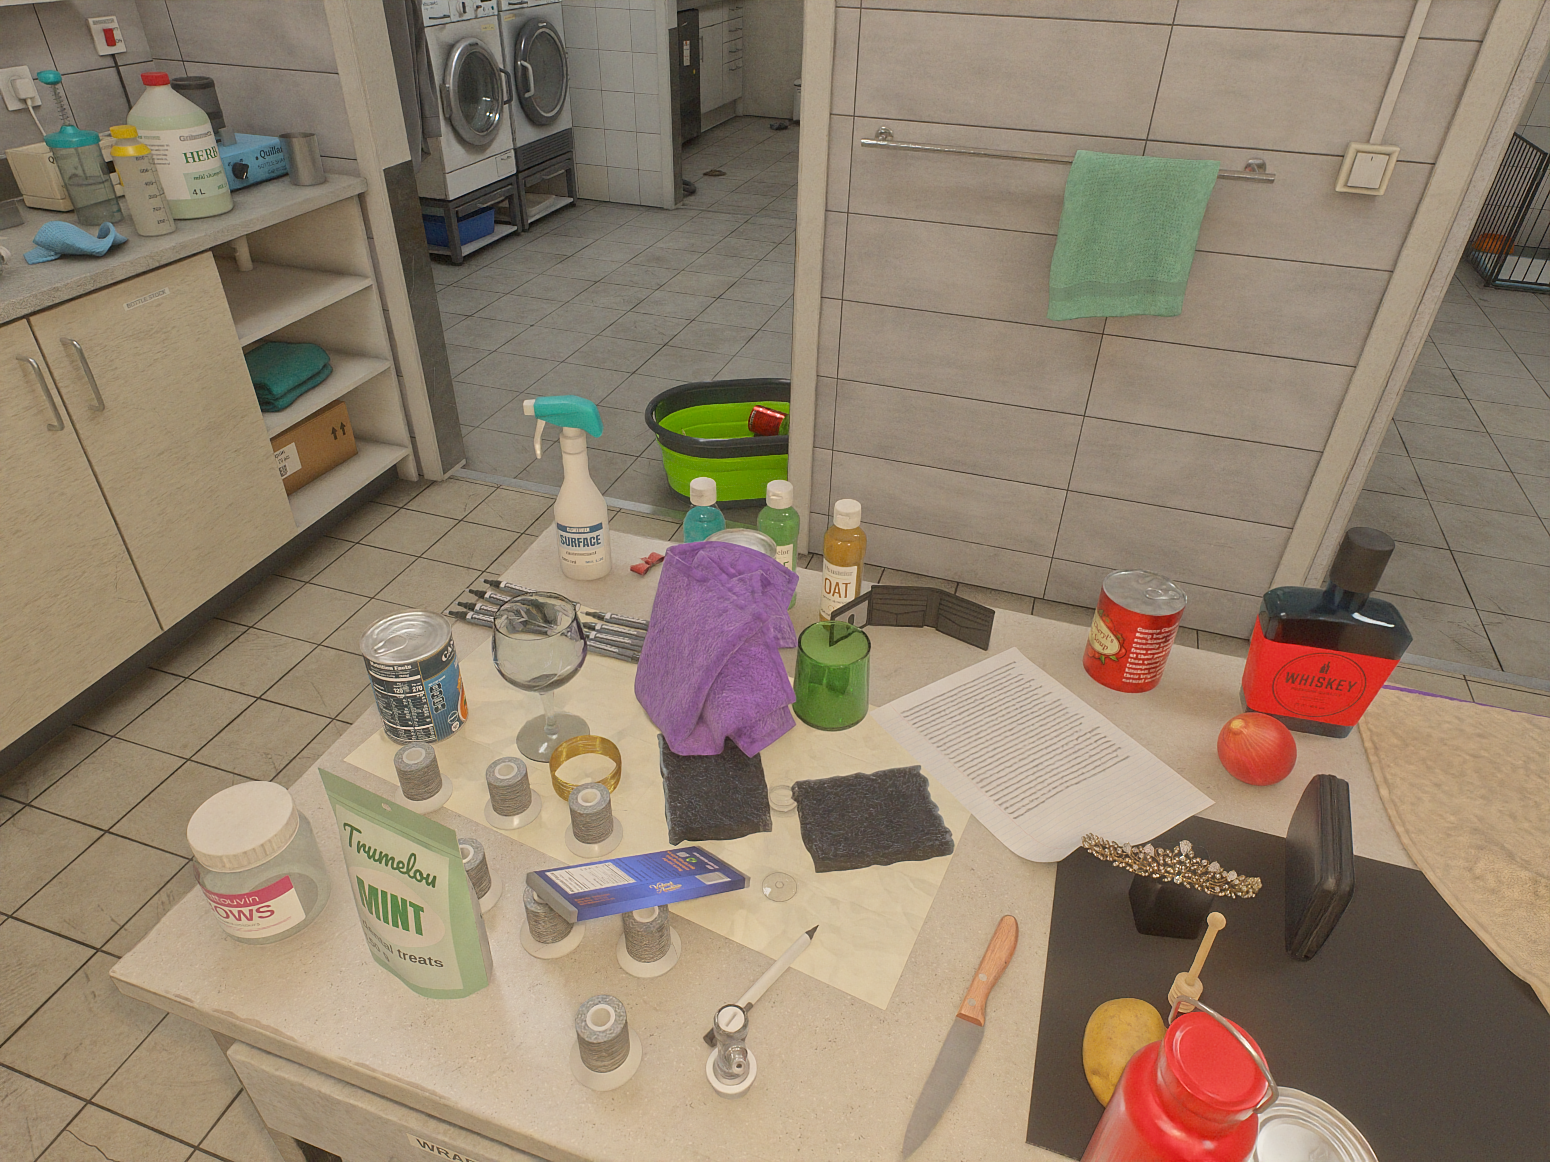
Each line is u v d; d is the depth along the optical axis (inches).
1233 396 84.68
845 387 95.98
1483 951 32.49
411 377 112.22
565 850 35.31
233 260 108.88
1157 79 73.79
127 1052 60.92
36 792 78.02
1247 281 79.39
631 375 147.00
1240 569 93.21
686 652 39.41
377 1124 31.94
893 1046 29.56
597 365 149.82
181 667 90.71
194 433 86.58
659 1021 30.06
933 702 42.14
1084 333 85.80
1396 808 37.54
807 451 100.80
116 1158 55.88
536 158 204.13
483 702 41.62
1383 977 31.63
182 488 86.54
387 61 96.69
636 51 207.15
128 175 80.79
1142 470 90.94
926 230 85.29
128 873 71.86
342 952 31.79
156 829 75.23
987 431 93.75
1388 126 70.86
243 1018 29.89
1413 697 42.79
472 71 183.08
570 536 47.48
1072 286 80.36
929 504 100.16
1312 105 71.61
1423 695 42.93
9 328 69.80
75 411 75.71
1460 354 160.31
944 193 83.14
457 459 121.62
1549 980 31.17
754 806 36.26
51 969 65.44
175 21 97.48
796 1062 29.09
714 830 35.54
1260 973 31.67
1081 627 46.72
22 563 74.12
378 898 28.99
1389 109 69.93
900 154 82.55
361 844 28.62
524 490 118.45
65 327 73.65
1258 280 79.09
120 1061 60.45
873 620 46.31
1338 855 30.72
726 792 36.97
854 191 85.43
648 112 213.40
